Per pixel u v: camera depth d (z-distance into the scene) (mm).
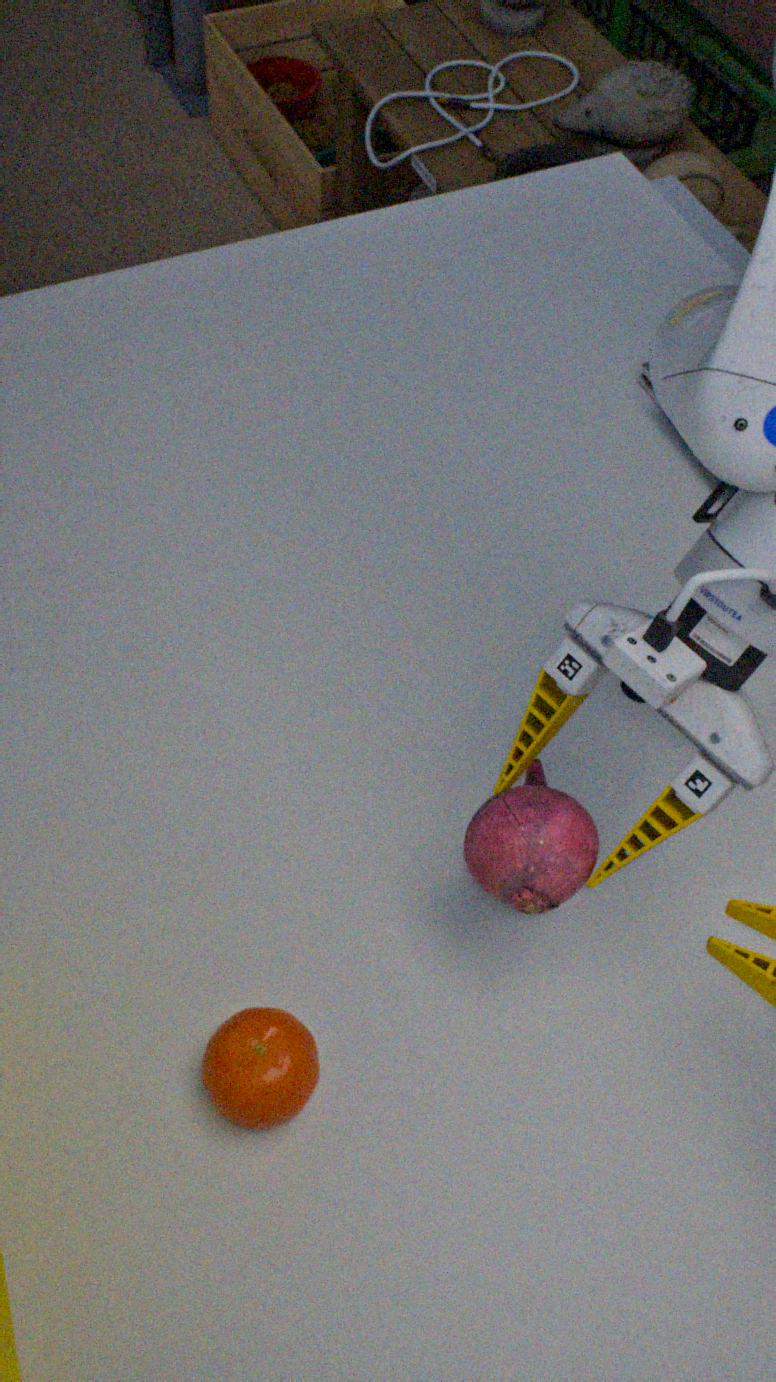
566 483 1038
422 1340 672
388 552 986
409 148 1813
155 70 2809
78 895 808
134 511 998
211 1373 659
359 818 850
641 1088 754
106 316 1130
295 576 968
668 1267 698
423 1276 689
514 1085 751
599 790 871
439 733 892
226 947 793
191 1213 702
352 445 1052
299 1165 720
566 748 890
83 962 783
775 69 560
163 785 857
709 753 693
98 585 954
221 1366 661
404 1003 777
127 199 2542
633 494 1034
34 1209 700
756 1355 675
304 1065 706
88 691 898
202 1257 690
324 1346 668
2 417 1051
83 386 1077
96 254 2438
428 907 815
